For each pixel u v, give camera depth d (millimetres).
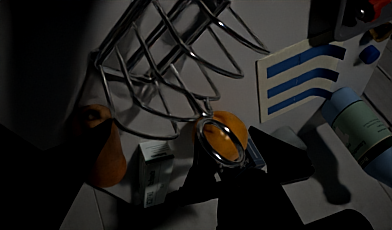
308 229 265
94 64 248
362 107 484
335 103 512
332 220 275
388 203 555
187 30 277
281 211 274
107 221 645
